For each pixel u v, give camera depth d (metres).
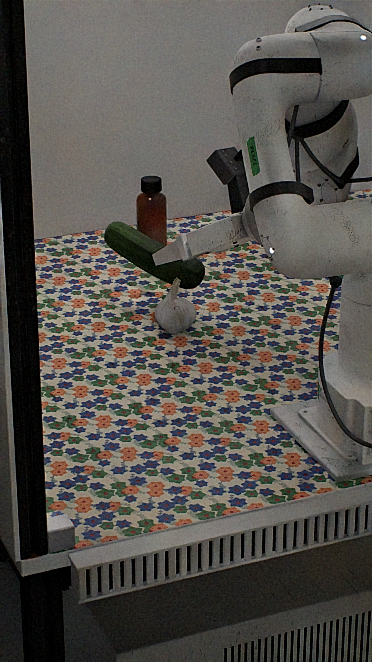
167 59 2.375
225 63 2.416
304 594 2.180
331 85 1.748
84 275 2.285
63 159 2.374
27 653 1.708
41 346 2.072
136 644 2.077
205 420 1.888
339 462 1.779
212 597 2.174
